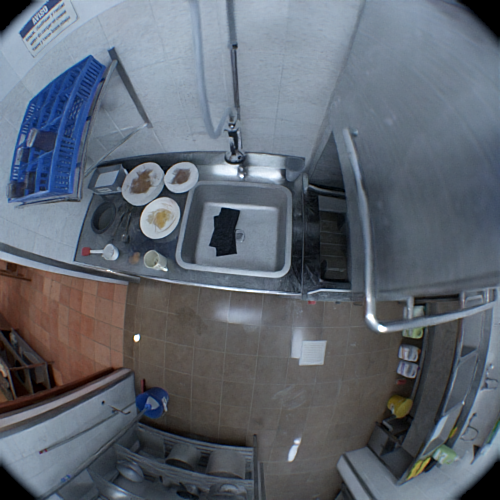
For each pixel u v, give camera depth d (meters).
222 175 0.976
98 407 0.834
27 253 0.511
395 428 0.998
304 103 0.570
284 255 0.879
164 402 1.281
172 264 0.858
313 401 1.398
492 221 0.073
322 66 0.393
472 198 0.099
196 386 1.467
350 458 1.007
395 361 1.444
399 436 0.874
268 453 1.218
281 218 1.060
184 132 0.775
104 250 0.818
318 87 0.483
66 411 0.509
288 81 0.484
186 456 0.915
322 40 0.295
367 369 1.453
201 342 1.585
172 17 0.224
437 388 0.691
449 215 0.140
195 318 1.641
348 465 0.905
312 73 0.431
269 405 1.407
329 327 1.597
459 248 0.124
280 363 1.523
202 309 1.663
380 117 0.261
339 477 0.974
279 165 0.957
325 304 1.653
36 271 1.763
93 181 0.928
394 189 0.258
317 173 0.861
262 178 0.966
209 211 1.141
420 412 0.722
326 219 1.035
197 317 1.644
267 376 1.493
